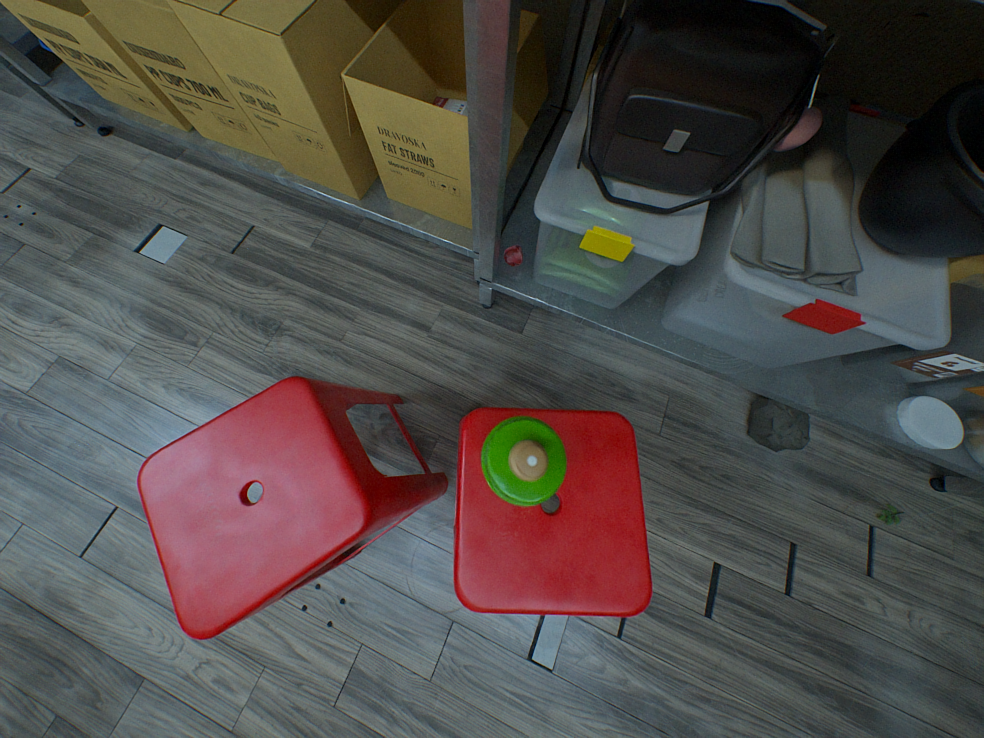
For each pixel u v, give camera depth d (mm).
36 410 853
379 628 717
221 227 1042
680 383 902
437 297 975
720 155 462
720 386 901
